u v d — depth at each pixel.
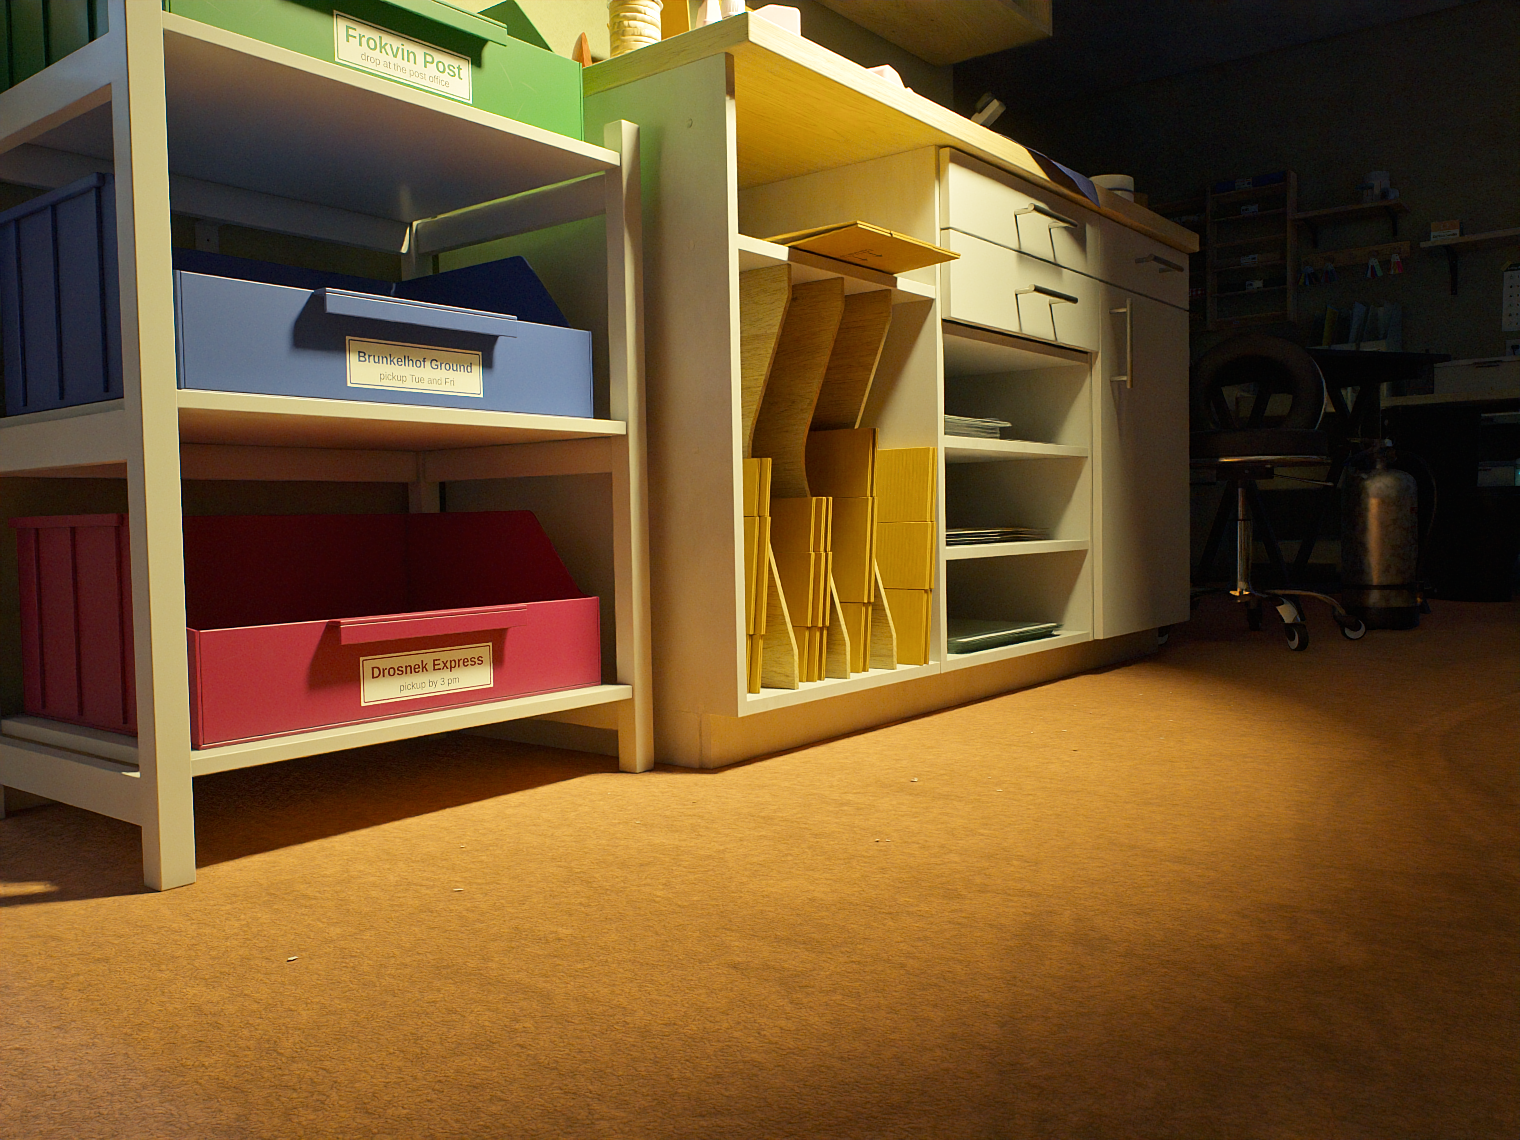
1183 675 2.338
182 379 1.103
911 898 1.005
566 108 1.473
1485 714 1.839
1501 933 0.897
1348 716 1.844
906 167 1.886
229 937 0.941
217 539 1.534
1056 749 1.629
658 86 1.536
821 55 1.554
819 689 1.639
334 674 1.233
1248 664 2.487
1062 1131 0.622
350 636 1.222
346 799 1.409
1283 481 4.817
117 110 1.045
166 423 1.060
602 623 1.642
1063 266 2.174
